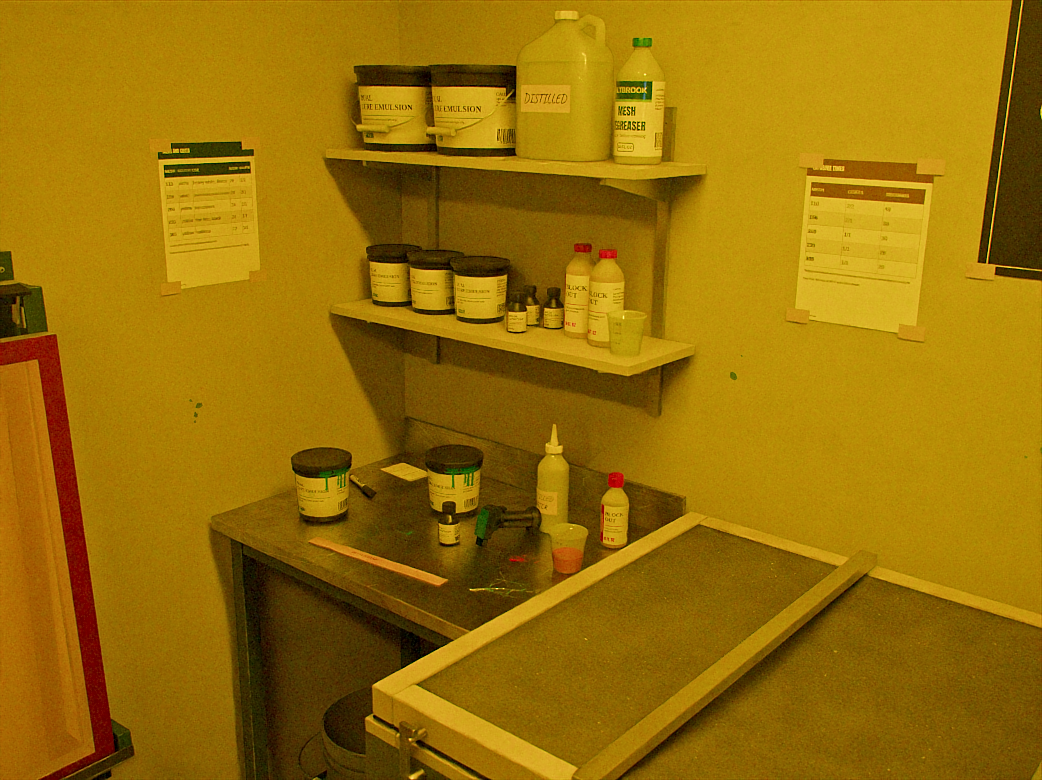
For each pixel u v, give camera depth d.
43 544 1.733
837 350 1.825
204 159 2.029
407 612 1.814
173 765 2.242
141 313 1.988
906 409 1.766
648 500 2.127
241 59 2.054
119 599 2.065
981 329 1.661
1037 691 1.450
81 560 1.787
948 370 1.707
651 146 1.827
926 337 1.720
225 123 2.053
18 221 1.779
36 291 1.713
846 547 1.888
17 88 1.738
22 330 1.722
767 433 1.947
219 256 2.095
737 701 1.433
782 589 1.727
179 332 2.059
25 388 1.680
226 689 2.316
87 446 1.953
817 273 1.819
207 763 2.313
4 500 1.675
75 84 1.811
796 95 1.782
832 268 1.799
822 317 1.829
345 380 2.419
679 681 1.472
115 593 2.056
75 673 1.803
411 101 2.127
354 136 2.307
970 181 1.628
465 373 2.429
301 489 2.141
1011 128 1.574
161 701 2.188
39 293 1.717
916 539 1.800
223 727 2.329
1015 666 1.504
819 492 1.901
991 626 1.591
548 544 2.060
